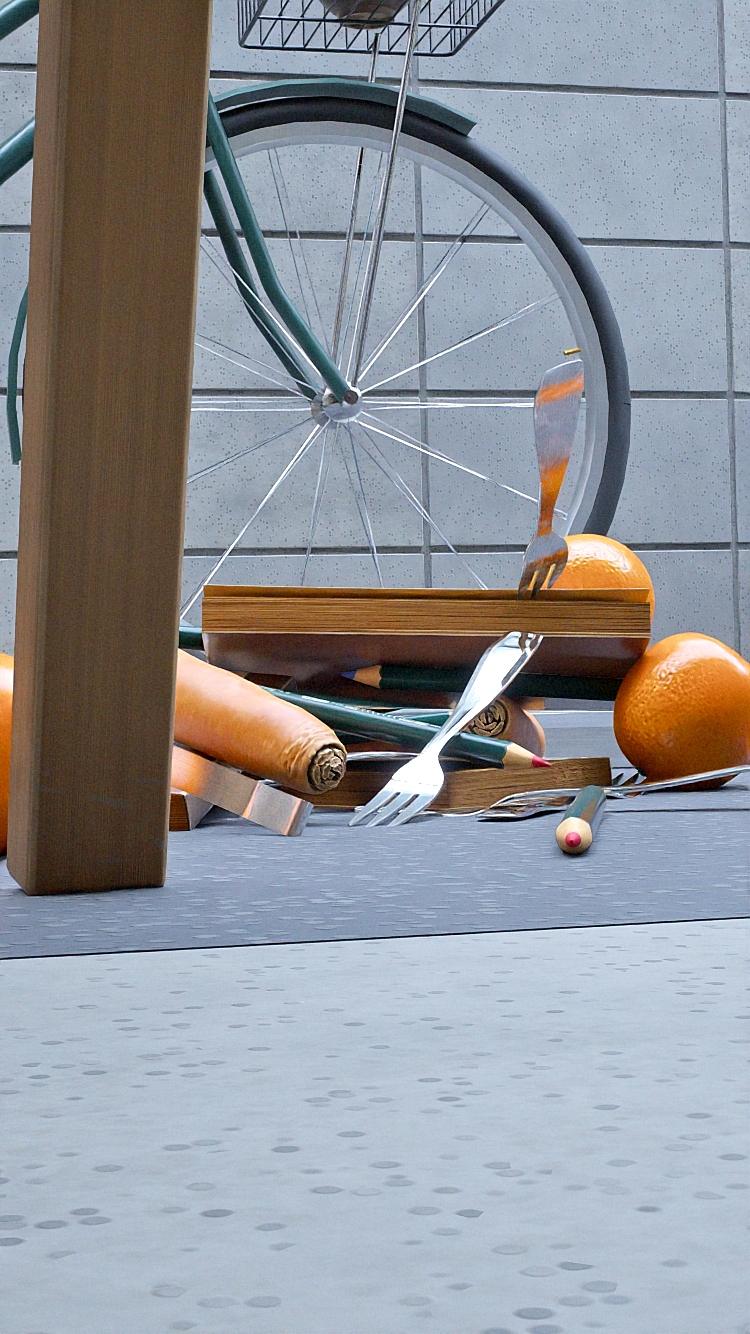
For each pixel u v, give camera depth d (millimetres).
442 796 733
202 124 463
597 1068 261
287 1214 194
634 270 2736
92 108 452
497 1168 210
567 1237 184
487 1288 170
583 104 2722
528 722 867
